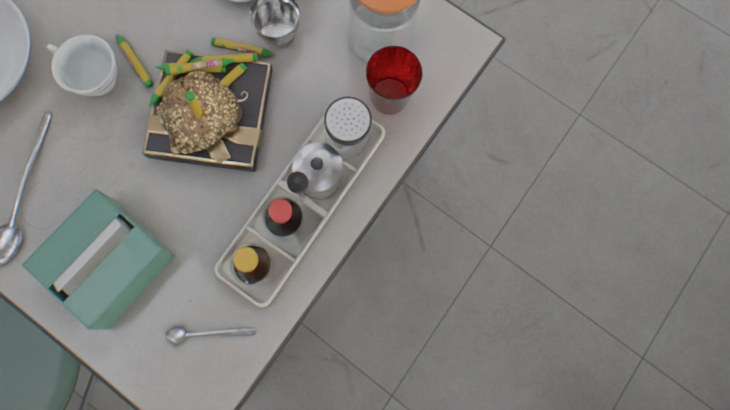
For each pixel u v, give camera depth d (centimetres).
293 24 125.3
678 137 198.8
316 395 179.9
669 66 204.5
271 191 115.2
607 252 190.1
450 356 182.6
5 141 119.6
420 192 194.0
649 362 182.8
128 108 121.3
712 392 181.1
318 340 183.4
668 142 198.4
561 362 182.5
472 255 189.5
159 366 110.1
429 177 195.1
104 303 104.0
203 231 115.7
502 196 193.9
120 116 120.9
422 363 182.1
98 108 121.2
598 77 203.4
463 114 200.1
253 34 125.1
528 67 204.1
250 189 117.6
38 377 136.5
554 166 196.3
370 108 121.6
